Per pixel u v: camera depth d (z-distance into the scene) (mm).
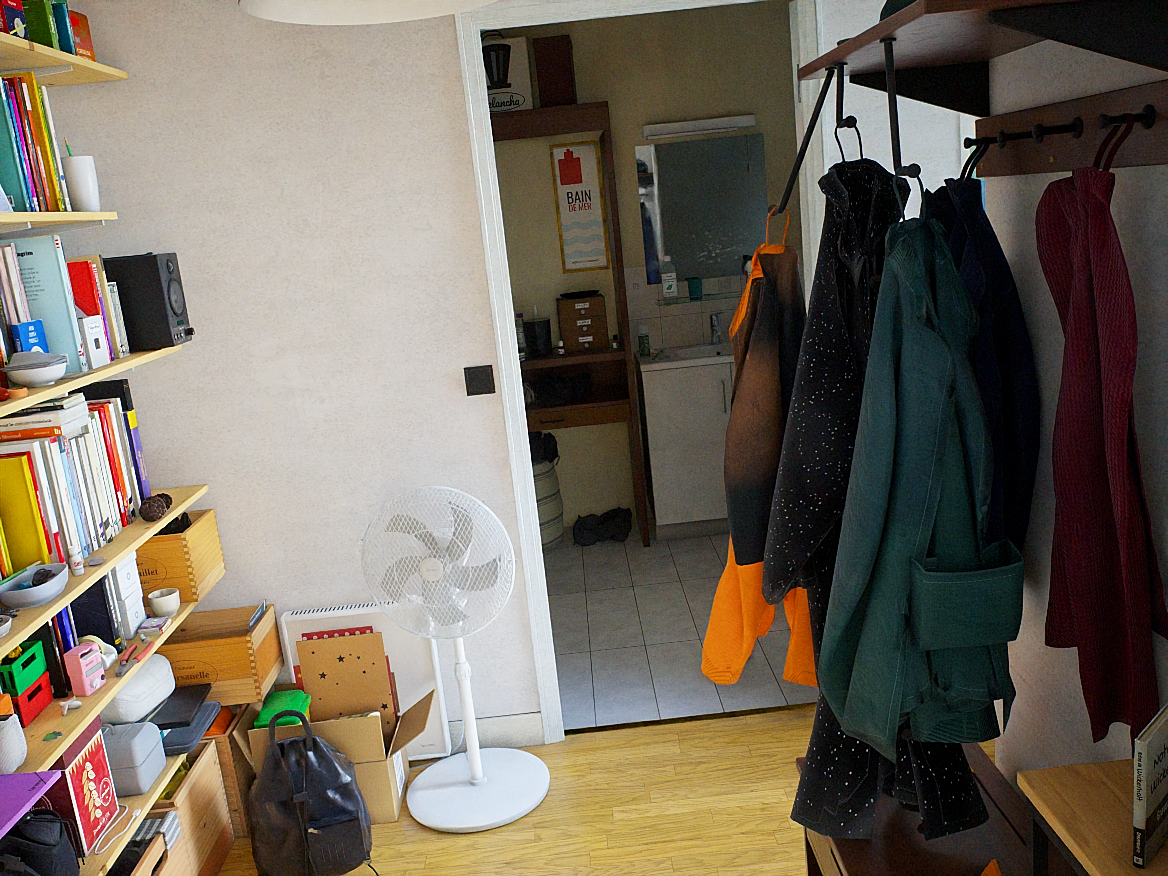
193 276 2793
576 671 3591
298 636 2964
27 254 2273
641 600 4165
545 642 3055
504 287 2827
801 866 2442
